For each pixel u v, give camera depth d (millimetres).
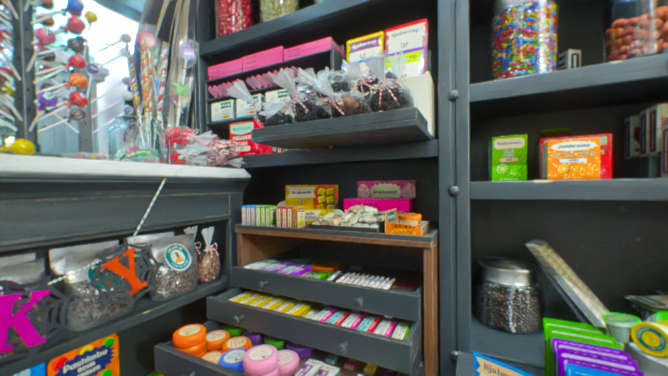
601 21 775
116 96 1377
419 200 1004
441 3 665
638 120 684
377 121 549
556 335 476
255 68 936
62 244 713
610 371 388
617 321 466
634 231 757
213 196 854
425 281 633
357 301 630
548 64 611
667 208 728
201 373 566
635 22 555
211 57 1091
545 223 843
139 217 665
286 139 649
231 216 917
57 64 1098
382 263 988
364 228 708
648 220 744
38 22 657
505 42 646
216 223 991
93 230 584
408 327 626
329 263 967
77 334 593
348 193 1126
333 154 807
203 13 1060
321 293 702
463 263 659
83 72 820
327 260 1085
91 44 1467
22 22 594
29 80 603
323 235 737
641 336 437
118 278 599
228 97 1002
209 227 1008
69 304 603
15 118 595
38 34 554
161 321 937
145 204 677
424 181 995
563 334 479
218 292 996
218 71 1023
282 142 692
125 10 1116
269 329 664
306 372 568
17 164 464
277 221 823
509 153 699
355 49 808
